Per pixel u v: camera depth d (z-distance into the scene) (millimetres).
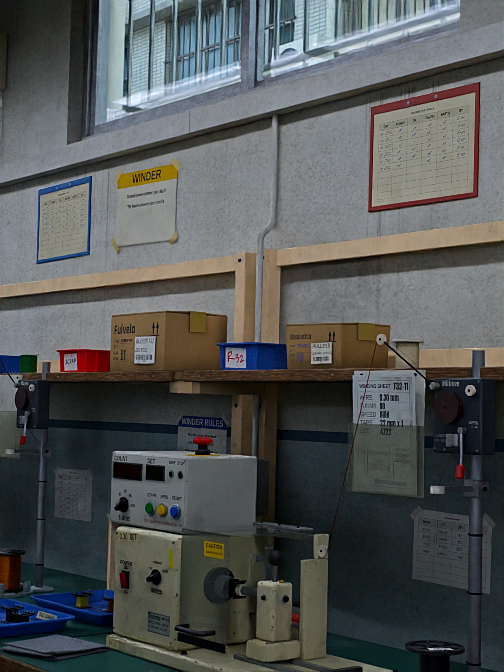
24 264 3977
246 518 2466
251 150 3096
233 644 2447
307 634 2310
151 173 3433
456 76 2575
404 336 2649
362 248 2715
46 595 3009
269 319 2922
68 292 3752
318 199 2889
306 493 2864
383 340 2231
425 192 2621
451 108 2577
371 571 2686
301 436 2889
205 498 2402
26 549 3863
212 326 3008
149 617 2417
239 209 3120
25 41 4057
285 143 2994
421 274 2621
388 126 2719
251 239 3076
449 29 2722
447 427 2115
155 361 2949
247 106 3054
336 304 2821
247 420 2984
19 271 4000
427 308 2602
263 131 3063
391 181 2702
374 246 2686
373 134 2754
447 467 2534
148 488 2471
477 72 2531
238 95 3150
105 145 3559
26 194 3993
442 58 2554
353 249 2737
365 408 2322
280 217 2993
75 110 3835
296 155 2960
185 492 2376
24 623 2613
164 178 3382
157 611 2398
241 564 2457
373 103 2764
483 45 2470
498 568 2417
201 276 3229
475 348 2449
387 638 2638
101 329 3594
